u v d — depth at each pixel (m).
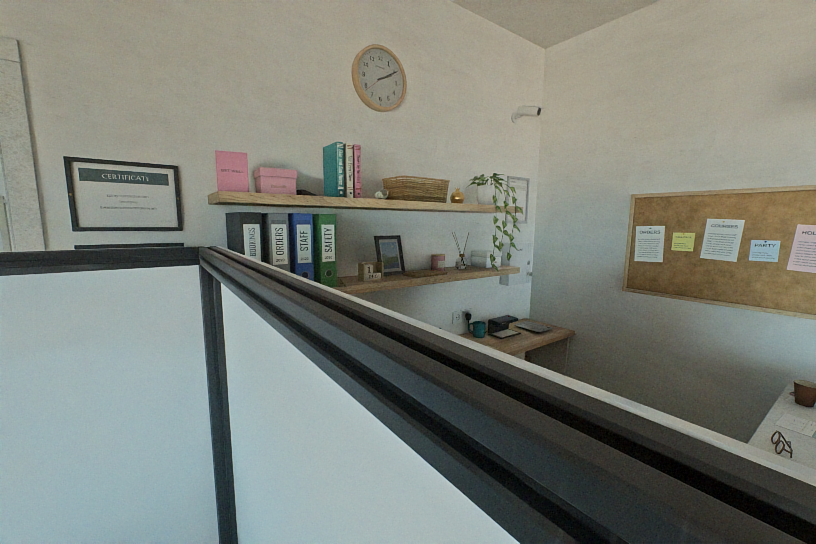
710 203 1.867
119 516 0.604
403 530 0.185
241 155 1.307
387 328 0.161
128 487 0.607
